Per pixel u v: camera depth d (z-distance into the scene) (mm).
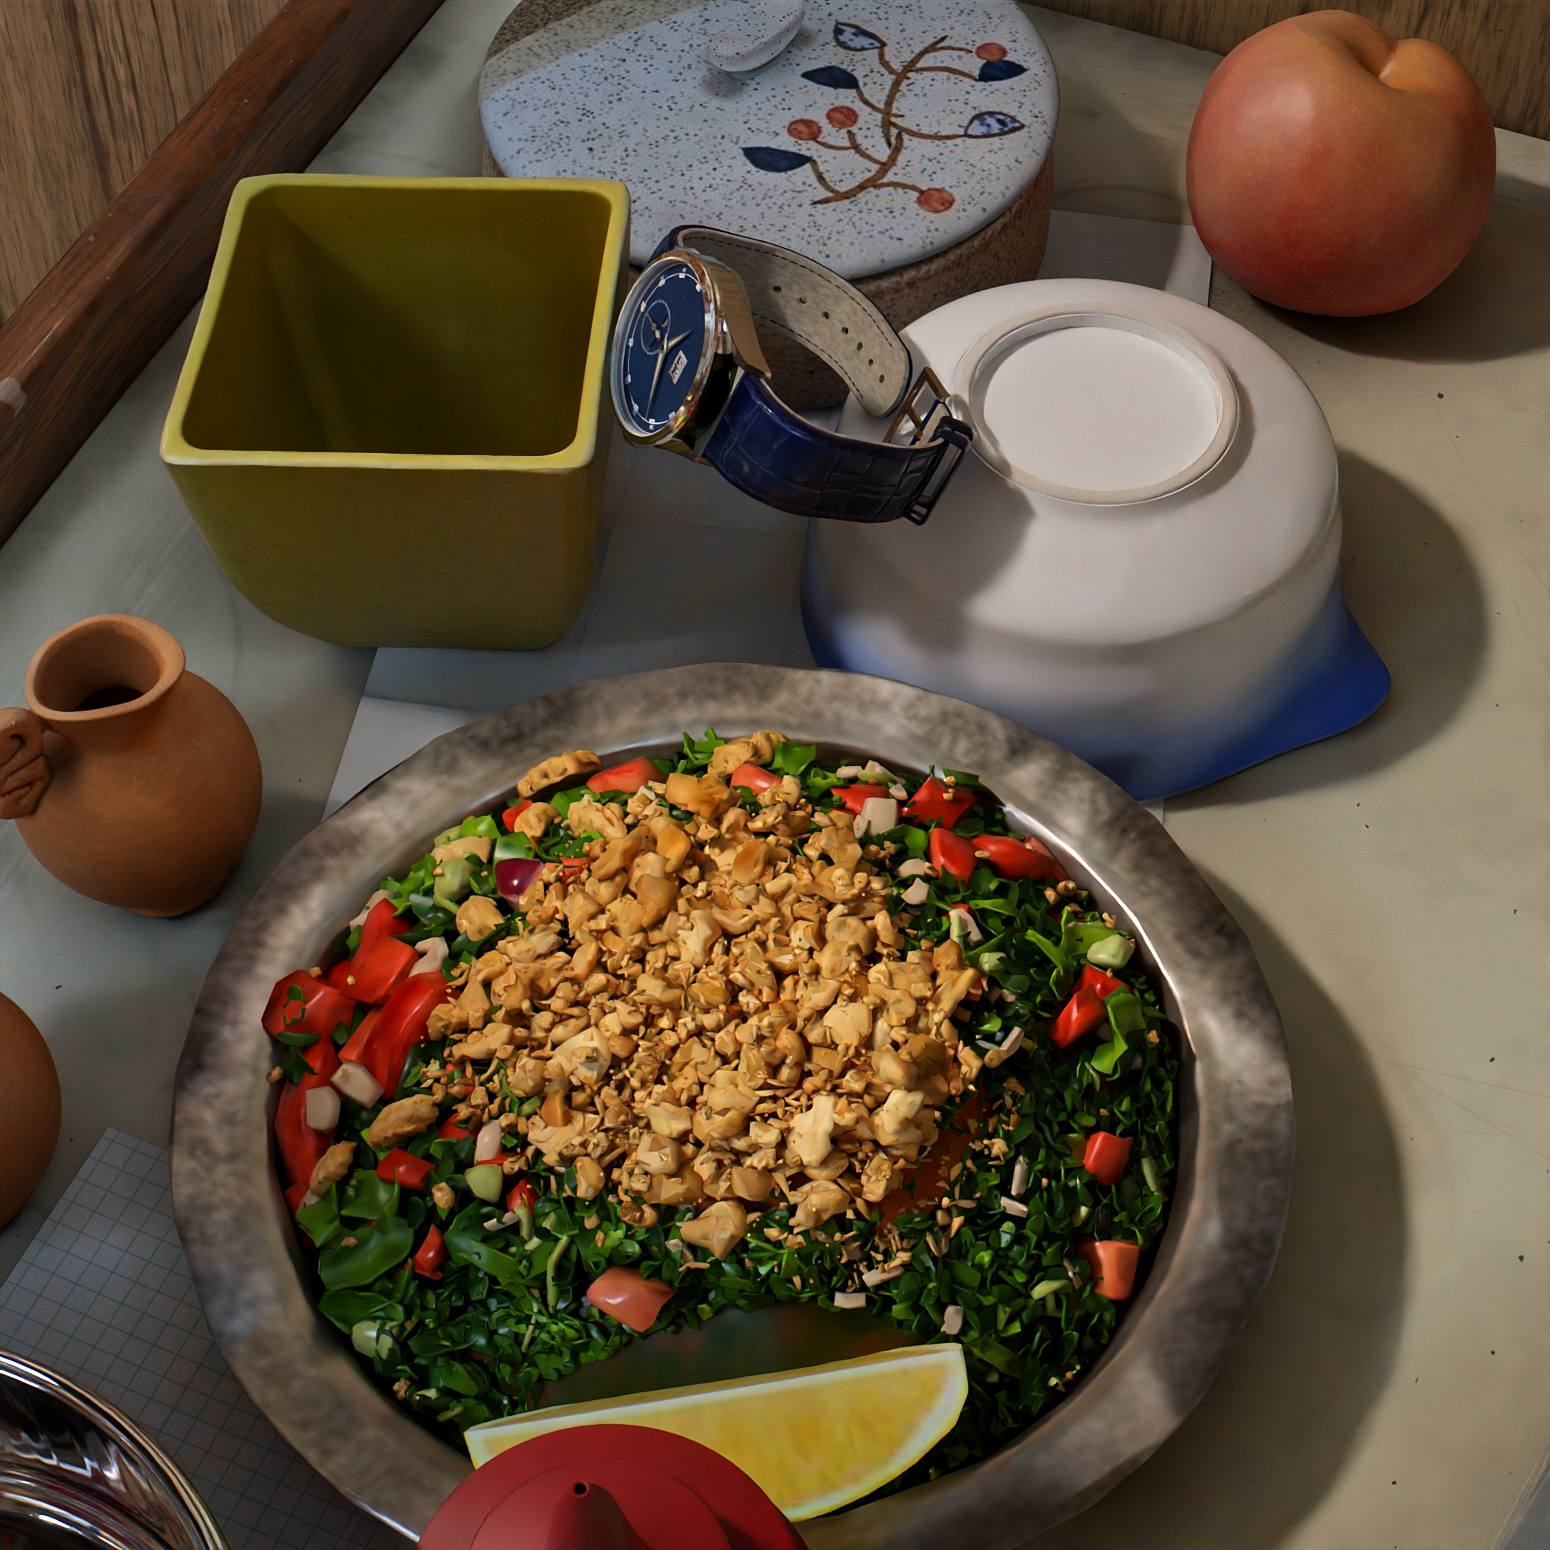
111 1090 526
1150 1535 491
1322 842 612
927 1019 497
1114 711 589
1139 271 736
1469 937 598
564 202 607
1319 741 632
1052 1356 494
